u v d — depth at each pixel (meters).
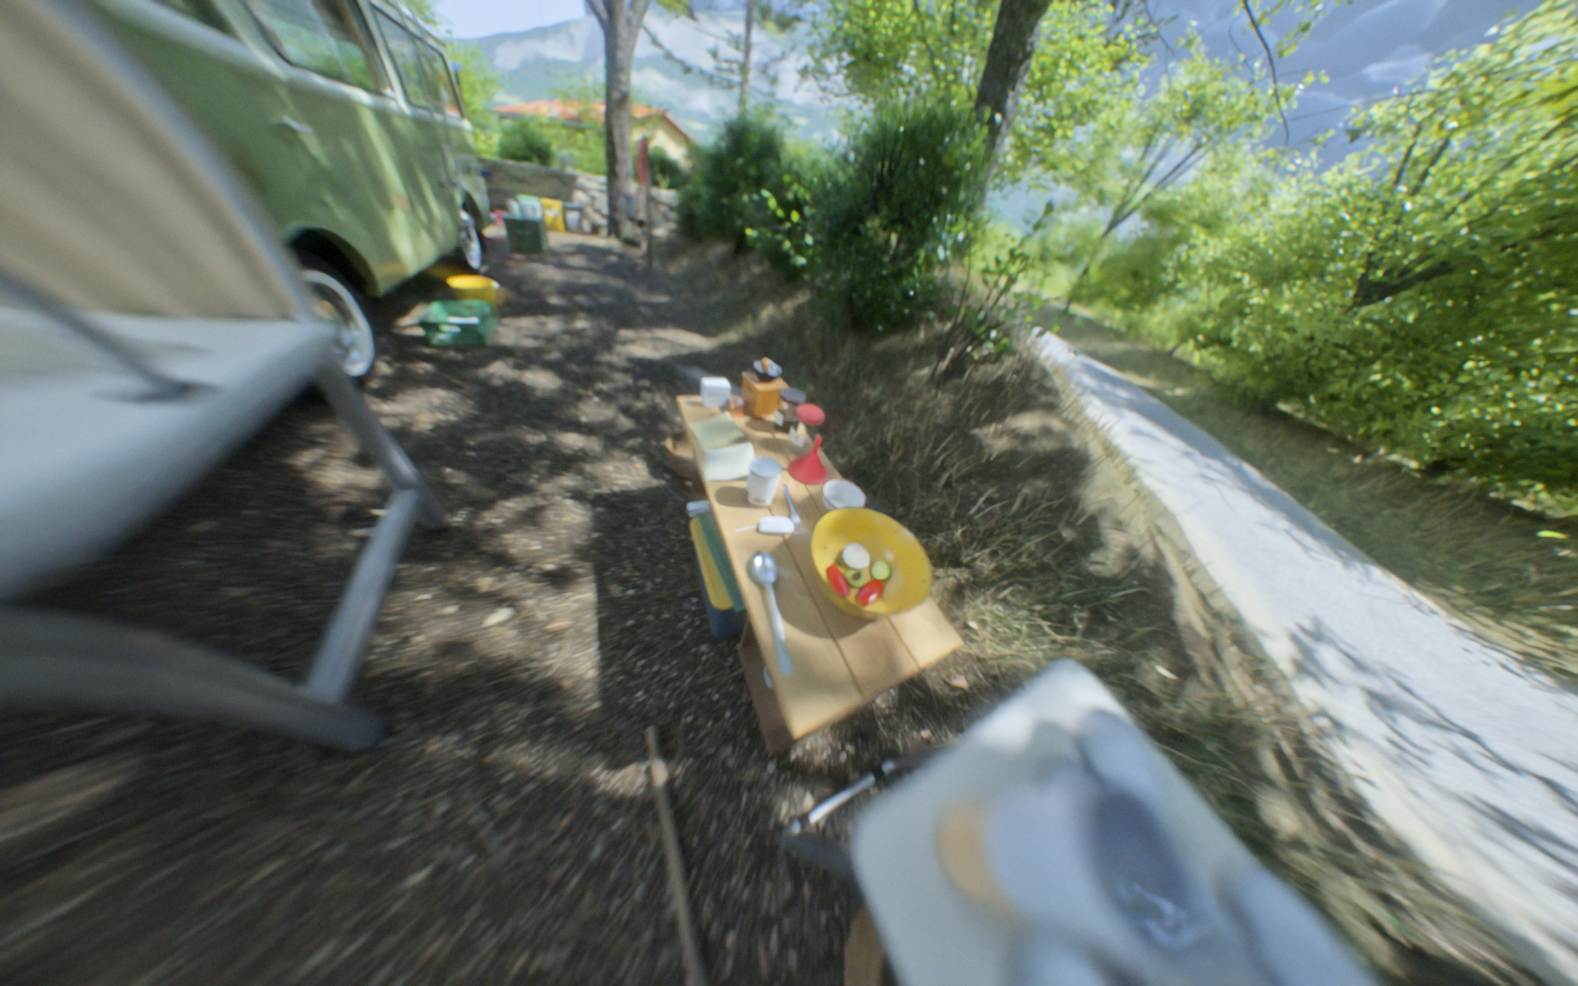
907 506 1.370
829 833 0.732
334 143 1.236
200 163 0.440
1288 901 0.257
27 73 0.387
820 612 0.621
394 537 0.812
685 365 2.437
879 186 1.799
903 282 1.666
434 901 0.515
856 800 0.791
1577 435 2.757
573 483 1.366
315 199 1.142
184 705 0.375
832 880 0.673
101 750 0.532
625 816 0.683
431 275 2.785
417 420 1.423
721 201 3.393
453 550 1.031
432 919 0.499
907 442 1.655
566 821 0.649
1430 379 3.769
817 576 0.590
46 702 0.565
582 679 0.863
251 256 0.540
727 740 0.837
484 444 1.413
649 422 1.804
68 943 0.427
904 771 0.864
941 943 0.236
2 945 0.426
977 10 3.535
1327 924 0.641
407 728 0.687
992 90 2.973
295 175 1.057
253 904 0.461
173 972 0.419
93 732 0.548
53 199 0.428
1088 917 0.158
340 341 1.353
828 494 0.852
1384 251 3.647
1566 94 2.648
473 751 0.694
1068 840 0.176
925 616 0.659
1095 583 1.166
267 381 0.509
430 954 0.471
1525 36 2.986
